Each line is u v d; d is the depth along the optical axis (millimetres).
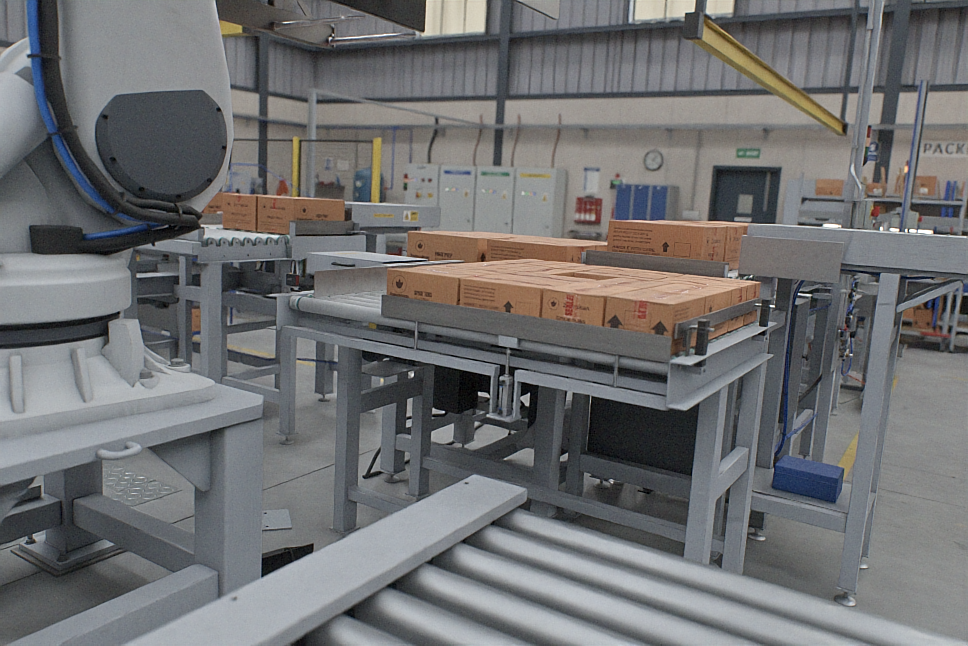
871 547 3444
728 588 1778
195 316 6603
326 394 5270
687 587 1733
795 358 3639
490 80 14525
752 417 2715
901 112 10822
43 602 2619
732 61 5590
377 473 3966
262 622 1422
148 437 2089
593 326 2101
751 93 11865
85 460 1944
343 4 3444
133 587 2748
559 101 13595
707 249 3079
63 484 2855
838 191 9295
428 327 2420
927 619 2845
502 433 4805
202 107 2282
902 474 4465
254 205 4378
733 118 12044
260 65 15349
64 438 1991
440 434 4712
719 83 12300
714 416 2280
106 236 2204
